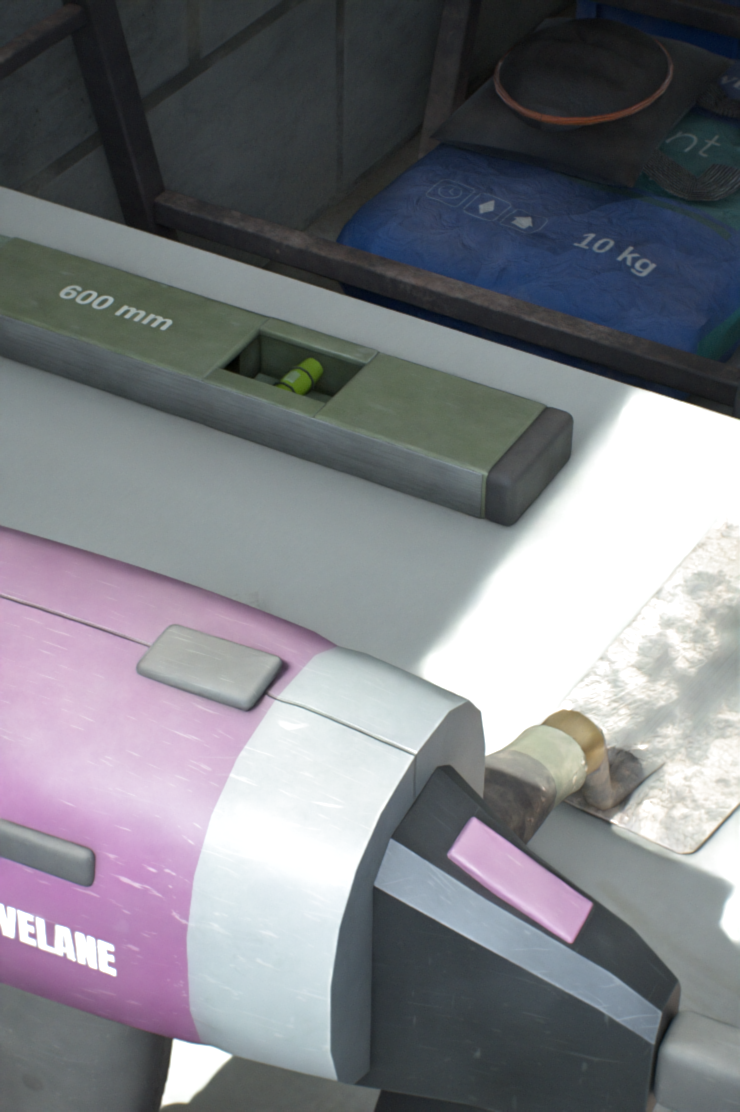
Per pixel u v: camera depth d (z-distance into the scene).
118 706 0.493
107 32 1.679
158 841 0.483
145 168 1.777
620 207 1.803
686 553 0.970
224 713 0.492
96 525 0.979
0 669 0.500
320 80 2.168
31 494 0.994
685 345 1.719
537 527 0.982
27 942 0.505
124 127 1.737
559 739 0.788
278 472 1.008
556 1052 0.502
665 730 0.883
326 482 1.003
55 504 0.989
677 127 1.902
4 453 1.016
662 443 1.027
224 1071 0.765
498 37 2.462
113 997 0.507
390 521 0.983
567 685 0.908
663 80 1.862
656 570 0.961
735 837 0.847
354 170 2.279
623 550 0.971
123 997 0.505
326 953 0.477
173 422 1.035
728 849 0.843
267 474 1.007
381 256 1.745
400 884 0.488
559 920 0.493
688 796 0.856
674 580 0.953
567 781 0.782
